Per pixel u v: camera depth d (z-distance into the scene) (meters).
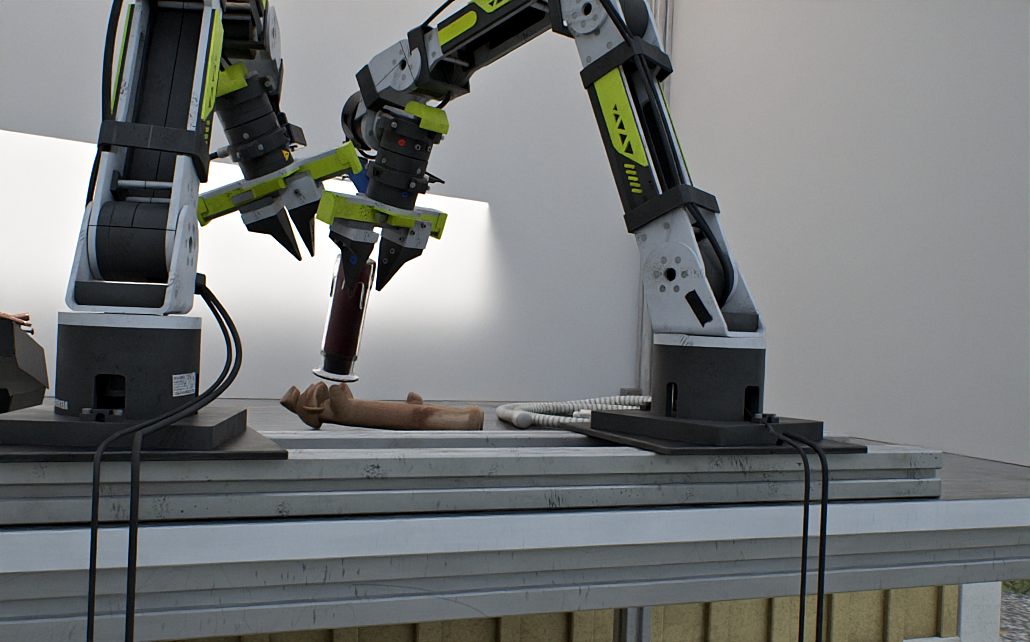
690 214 0.966
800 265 1.552
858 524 0.873
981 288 1.247
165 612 0.681
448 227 1.781
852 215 1.454
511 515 0.759
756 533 0.836
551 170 1.850
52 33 1.548
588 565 0.793
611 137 0.957
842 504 0.868
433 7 1.764
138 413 0.704
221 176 1.642
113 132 0.770
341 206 1.134
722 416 0.877
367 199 1.170
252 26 1.103
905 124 1.369
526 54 1.828
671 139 0.916
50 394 1.557
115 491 0.676
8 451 0.637
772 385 1.602
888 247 1.389
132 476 0.608
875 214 1.413
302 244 1.690
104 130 0.770
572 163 1.865
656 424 0.873
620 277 1.905
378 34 1.730
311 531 0.704
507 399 1.827
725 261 0.911
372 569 0.731
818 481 0.874
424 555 0.744
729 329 0.891
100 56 1.573
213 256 1.639
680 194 0.905
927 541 0.914
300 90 1.684
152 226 0.739
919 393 1.330
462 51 1.164
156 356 0.709
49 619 0.655
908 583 0.907
